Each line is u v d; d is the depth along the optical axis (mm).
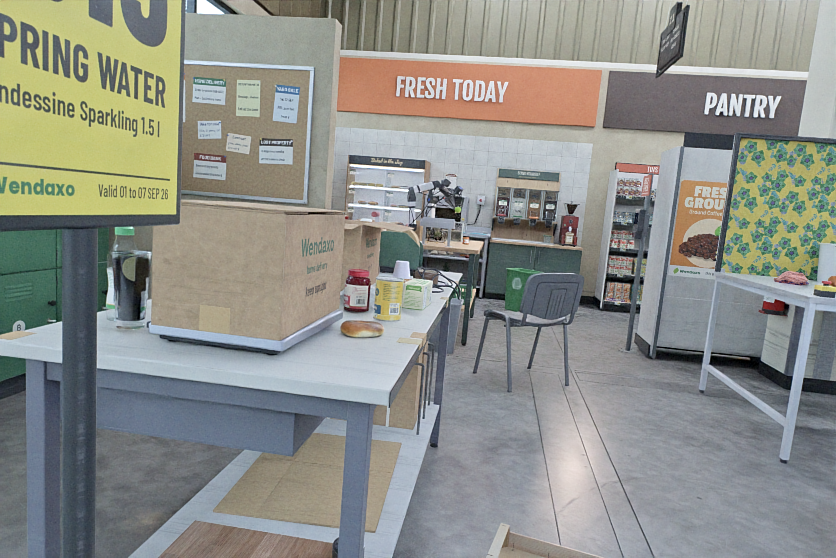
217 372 955
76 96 364
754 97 7171
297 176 3345
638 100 7389
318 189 3352
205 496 1726
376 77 7832
